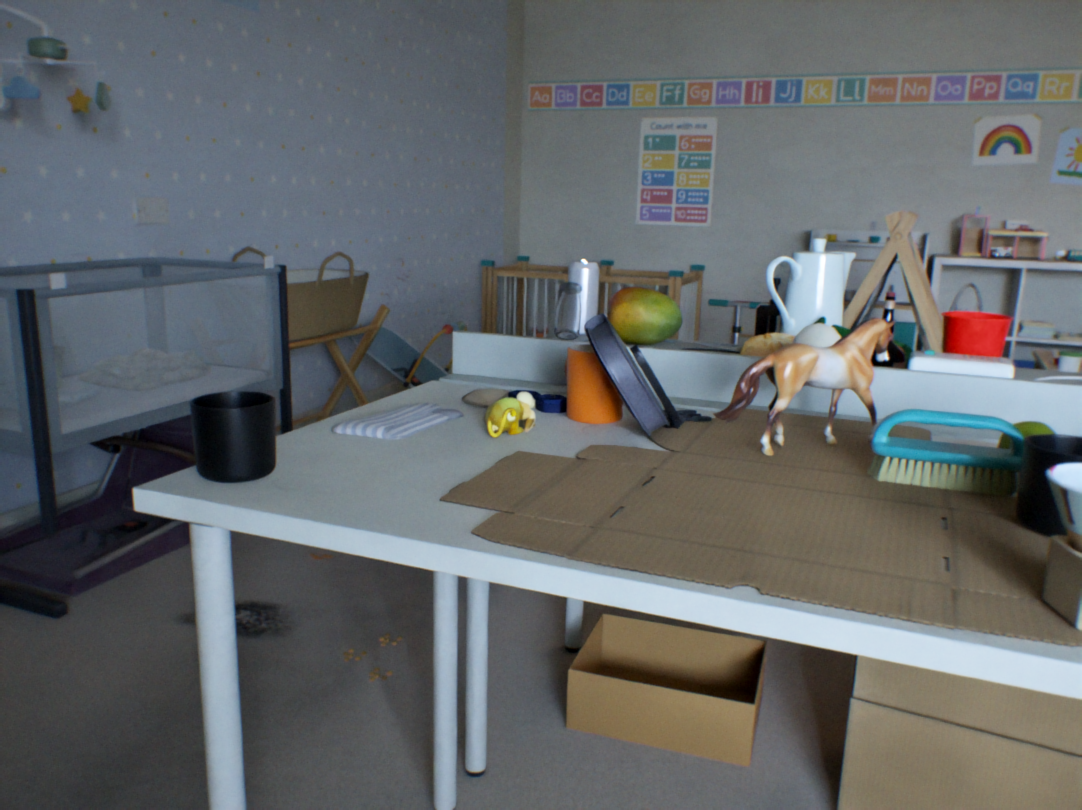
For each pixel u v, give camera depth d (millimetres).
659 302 1809
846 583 715
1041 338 4578
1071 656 613
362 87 4128
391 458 1032
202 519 883
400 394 1358
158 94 3056
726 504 893
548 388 1424
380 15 4193
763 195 5286
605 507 877
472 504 877
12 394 2356
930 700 1468
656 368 1386
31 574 2404
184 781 1641
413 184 4633
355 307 3585
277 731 1799
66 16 2705
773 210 5282
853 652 661
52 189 2728
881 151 4997
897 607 674
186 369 2554
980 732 1444
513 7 5456
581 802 1609
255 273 2756
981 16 4685
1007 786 1441
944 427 1234
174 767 1680
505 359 1482
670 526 830
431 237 4865
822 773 1707
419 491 920
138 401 2407
